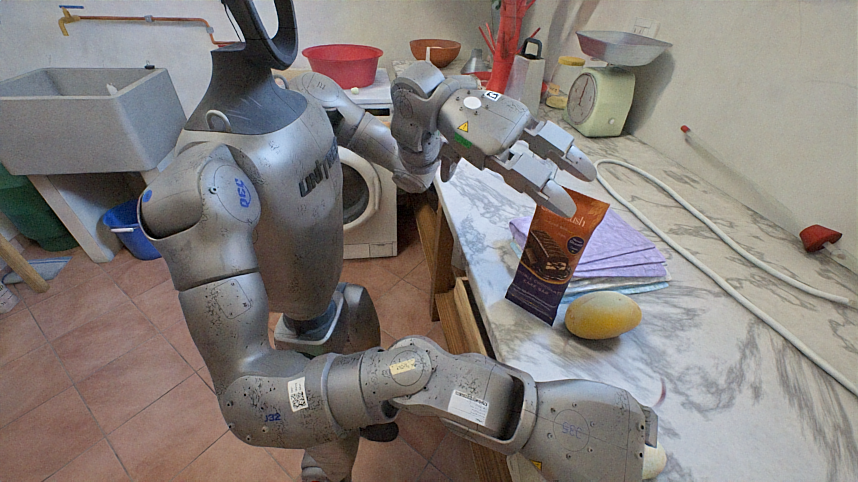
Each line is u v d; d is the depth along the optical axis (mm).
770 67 689
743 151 749
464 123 345
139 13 1521
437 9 1663
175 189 280
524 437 230
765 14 692
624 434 241
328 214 444
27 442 1141
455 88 367
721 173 799
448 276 1398
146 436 1166
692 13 843
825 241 598
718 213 717
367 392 258
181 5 1523
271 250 399
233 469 1099
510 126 345
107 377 1324
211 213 276
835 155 602
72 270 1761
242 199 306
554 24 1440
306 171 388
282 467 1107
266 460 1121
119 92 1344
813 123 629
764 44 697
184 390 1293
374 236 1794
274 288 447
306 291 463
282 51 361
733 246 621
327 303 539
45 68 1583
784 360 445
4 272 1736
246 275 298
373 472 1104
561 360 435
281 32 367
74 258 1830
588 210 367
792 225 670
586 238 378
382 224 1752
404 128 412
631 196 760
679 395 404
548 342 456
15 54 1553
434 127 381
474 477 1102
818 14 612
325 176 427
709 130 820
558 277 421
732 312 506
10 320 1513
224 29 1599
